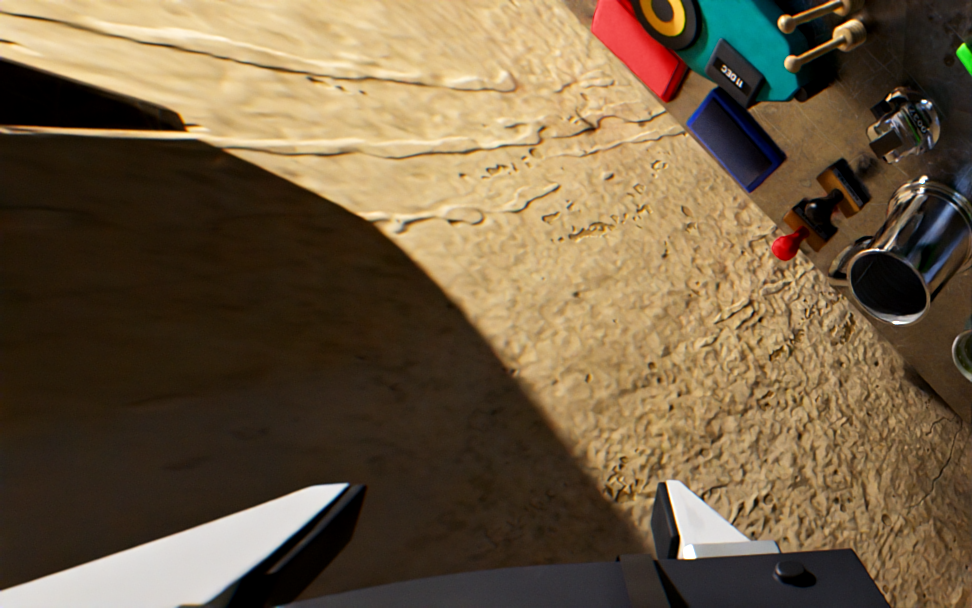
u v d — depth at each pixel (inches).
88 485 15.09
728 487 23.04
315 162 18.28
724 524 5.91
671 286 24.09
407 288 18.19
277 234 17.33
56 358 15.50
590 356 21.06
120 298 16.03
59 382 15.40
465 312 18.86
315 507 4.82
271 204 17.52
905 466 29.56
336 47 19.71
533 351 19.83
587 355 21.00
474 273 19.37
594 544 19.26
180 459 15.48
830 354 28.57
